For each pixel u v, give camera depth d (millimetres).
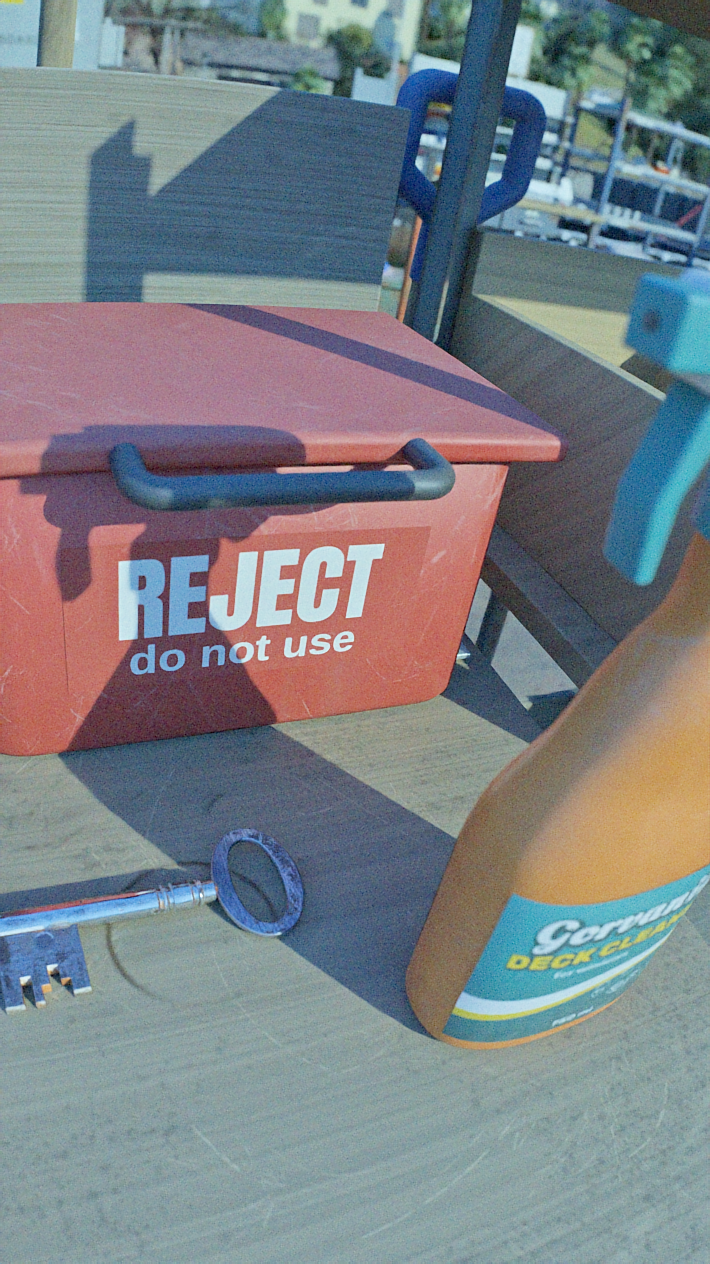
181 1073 262
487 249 586
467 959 252
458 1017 268
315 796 383
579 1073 280
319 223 531
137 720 379
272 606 368
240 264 529
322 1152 245
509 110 563
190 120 459
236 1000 289
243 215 509
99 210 473
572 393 510
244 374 361
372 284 572
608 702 216
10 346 357
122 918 303
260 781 386
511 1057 284
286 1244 218
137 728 382
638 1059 287
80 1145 233
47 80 413
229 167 486
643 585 470
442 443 335
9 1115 237
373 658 412
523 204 4576
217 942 309
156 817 357
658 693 207
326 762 404
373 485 290
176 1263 208
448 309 624
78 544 314
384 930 326
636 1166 250
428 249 584
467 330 616
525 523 577
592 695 222
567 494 528
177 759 389
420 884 349
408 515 366
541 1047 289
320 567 365
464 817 386
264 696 400
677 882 240
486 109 532
